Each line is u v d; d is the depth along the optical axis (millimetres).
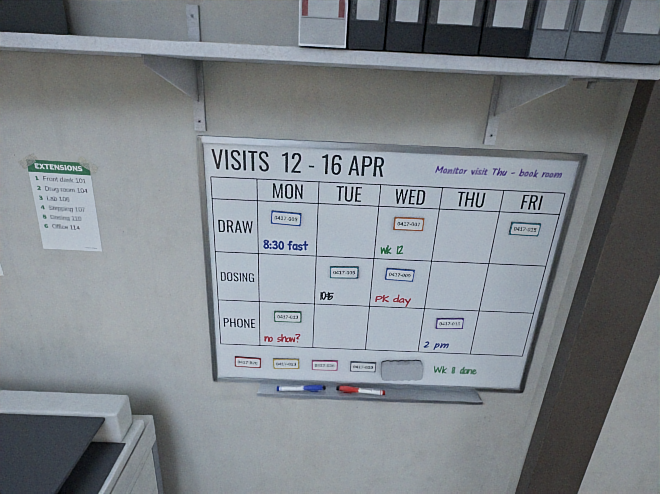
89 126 931
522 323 1105
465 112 917
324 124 927
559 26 578
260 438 1269
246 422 1246
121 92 904
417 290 1069
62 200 992
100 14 849
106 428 949
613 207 888
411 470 1316
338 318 1101
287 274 1054
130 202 995
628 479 1327
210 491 1354
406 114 919
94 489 856
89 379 1189
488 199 980
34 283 1076
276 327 1112
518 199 980
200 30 855
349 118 922
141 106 914
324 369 1157
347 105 912
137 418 1081
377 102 910
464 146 944
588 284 960
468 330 1113
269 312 1095
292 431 1258
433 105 911
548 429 1108
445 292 1071
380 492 1352
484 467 1310
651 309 1098
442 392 1175
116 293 1086
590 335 999
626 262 928
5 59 880
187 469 1318
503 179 962
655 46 585
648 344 1138
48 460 827
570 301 1047
